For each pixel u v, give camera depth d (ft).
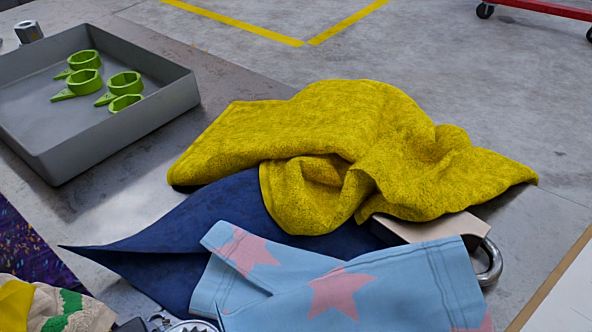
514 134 6.066
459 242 0.953
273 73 7.859
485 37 8.289
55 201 1.413
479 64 7.557
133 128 1.588
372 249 1.169
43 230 1.320
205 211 1.217
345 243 1.189
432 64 7.677
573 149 5.745
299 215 1.140
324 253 1.169
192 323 0.891
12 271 1.207
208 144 1.547
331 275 0.998
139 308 1.093
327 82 1.565
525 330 0.963
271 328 0.988
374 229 1.158
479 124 6.294
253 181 1.255
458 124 6.331
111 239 1.272
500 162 1.307
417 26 8.867
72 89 1.880
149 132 1.653
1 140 1.699
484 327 0.917
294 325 0.984
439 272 0.954
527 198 1.271
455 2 9.631
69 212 1.370
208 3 10.706
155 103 1.617
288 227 1.172
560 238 1.157
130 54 2.013
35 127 1.733
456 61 7.693
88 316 1.000
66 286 1.156
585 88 6.774
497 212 1.240
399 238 1.100
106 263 1.162
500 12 9.071
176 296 1.102
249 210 1.216
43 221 1.349
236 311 1.032
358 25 9.112
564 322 0.970
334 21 9.353
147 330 1.021
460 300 0.934
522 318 0.988
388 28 8.898
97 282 1.162
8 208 1.400
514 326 0.976
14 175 1.530
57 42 2.102
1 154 1.630
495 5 8.522
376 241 1.188
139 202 1.380
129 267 1.168
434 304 0.939
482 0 8.686
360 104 1.411
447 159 1.151
